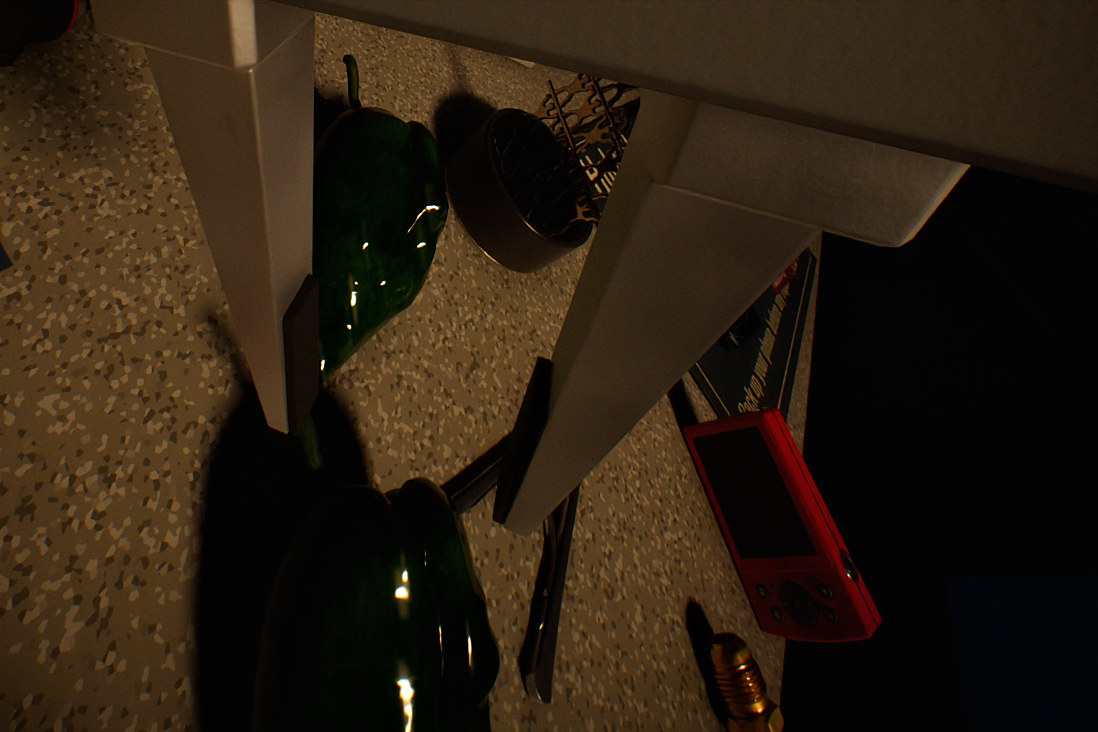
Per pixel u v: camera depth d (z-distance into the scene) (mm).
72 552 157
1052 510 1745
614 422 65
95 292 196
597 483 283
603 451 69
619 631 245
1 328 175
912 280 2029
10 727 134
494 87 439
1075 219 1637
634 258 52
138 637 156
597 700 222
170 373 196
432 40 423
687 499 315
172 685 154
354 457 218
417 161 250
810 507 290
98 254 203
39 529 156
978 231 1805
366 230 219
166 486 178
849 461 2231
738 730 242
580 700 218
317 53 336
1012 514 1805
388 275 224
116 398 183
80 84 235
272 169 65
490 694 201
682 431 345
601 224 65
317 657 138
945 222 1936
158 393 191
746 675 248
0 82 216
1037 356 1841
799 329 523
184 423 190
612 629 243
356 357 242
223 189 67
